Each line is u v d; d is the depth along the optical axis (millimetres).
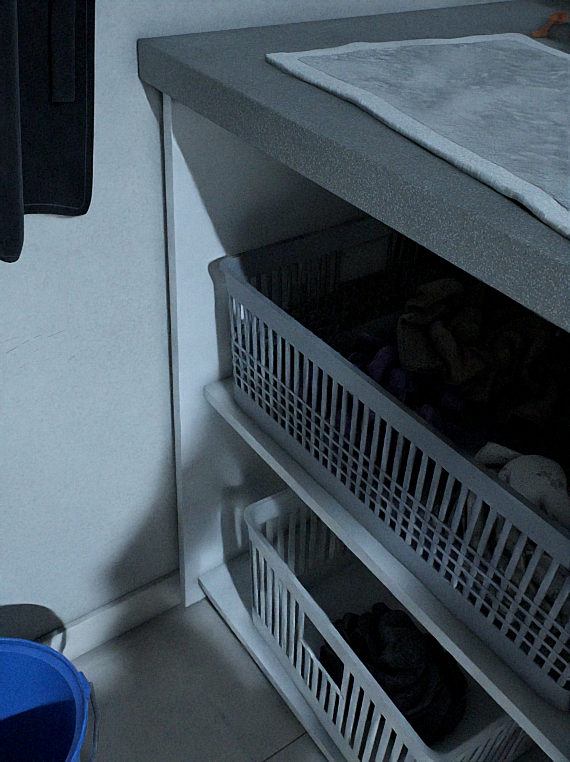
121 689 1147
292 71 651
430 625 731
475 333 910
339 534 821
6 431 883
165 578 1217
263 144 605
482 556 657
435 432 641
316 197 934
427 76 658
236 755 1078
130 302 890
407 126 553
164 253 882
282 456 896
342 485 813
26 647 917
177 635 1226
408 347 913
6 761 1038
